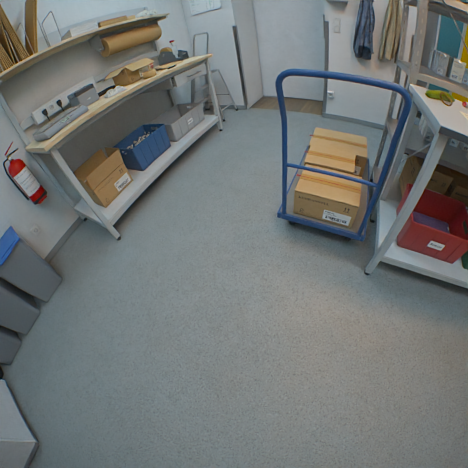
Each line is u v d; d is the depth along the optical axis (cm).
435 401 56.3
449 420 46.8
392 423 58.0
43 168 127.3
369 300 98.7
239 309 109.2
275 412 74.6
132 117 197.2
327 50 170.2
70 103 120.9
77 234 169.0
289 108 261.8
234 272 123.6
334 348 88.1
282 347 93.4
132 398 83.7
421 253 85.7
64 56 108.0
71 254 154.3
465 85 54.8
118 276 133.4
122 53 153.6
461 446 34.3
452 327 75.2
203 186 177.7
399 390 66.8
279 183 165.7
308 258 121.4
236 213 152.4
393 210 106.6
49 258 153.4
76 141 151.5
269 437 67.5
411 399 61.9
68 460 55.8
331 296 104.8
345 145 127.6
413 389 64.6
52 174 136.3
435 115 42.1
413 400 61.2
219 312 109.7
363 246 119.4
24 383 84.2
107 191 148.3
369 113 200.6
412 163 105.7
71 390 84.9
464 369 59.0
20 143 106.2
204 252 135.6
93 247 154.7
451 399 53.1
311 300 105.7
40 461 50.2
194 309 112.6
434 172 91.4
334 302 102.5
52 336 108.1
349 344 87.6
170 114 221.1
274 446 64.4
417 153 86.1
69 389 85.2
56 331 110.4
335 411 69.5
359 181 81.3
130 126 199.3
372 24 121.0
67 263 148.5
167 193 180.2
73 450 60.8
